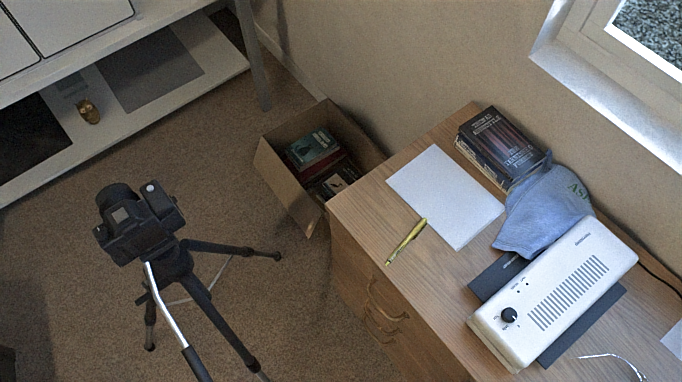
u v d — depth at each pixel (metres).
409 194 1.129
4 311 1.764
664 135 0.950
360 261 1.173
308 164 1.876
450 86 1.340
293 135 1.944
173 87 2.016
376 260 1.057
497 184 1.132
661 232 1.023
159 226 0.857
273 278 1.807
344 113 1.914
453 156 1.181
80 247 1.878
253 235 1.891
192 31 2.172
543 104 1.093
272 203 1.956
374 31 1.500
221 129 2.134
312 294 1.776
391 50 1.482
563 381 0.935
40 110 1.969
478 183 1.140
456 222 1.093
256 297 1.774
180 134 2.124
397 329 1.230
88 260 1.852
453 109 1.390
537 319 0.915
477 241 1.075
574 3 0.991
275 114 2.168
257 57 1.876
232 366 1.661
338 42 1.738
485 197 1.122
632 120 0.968
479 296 0.986
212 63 2.080
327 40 1.801
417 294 1.020
